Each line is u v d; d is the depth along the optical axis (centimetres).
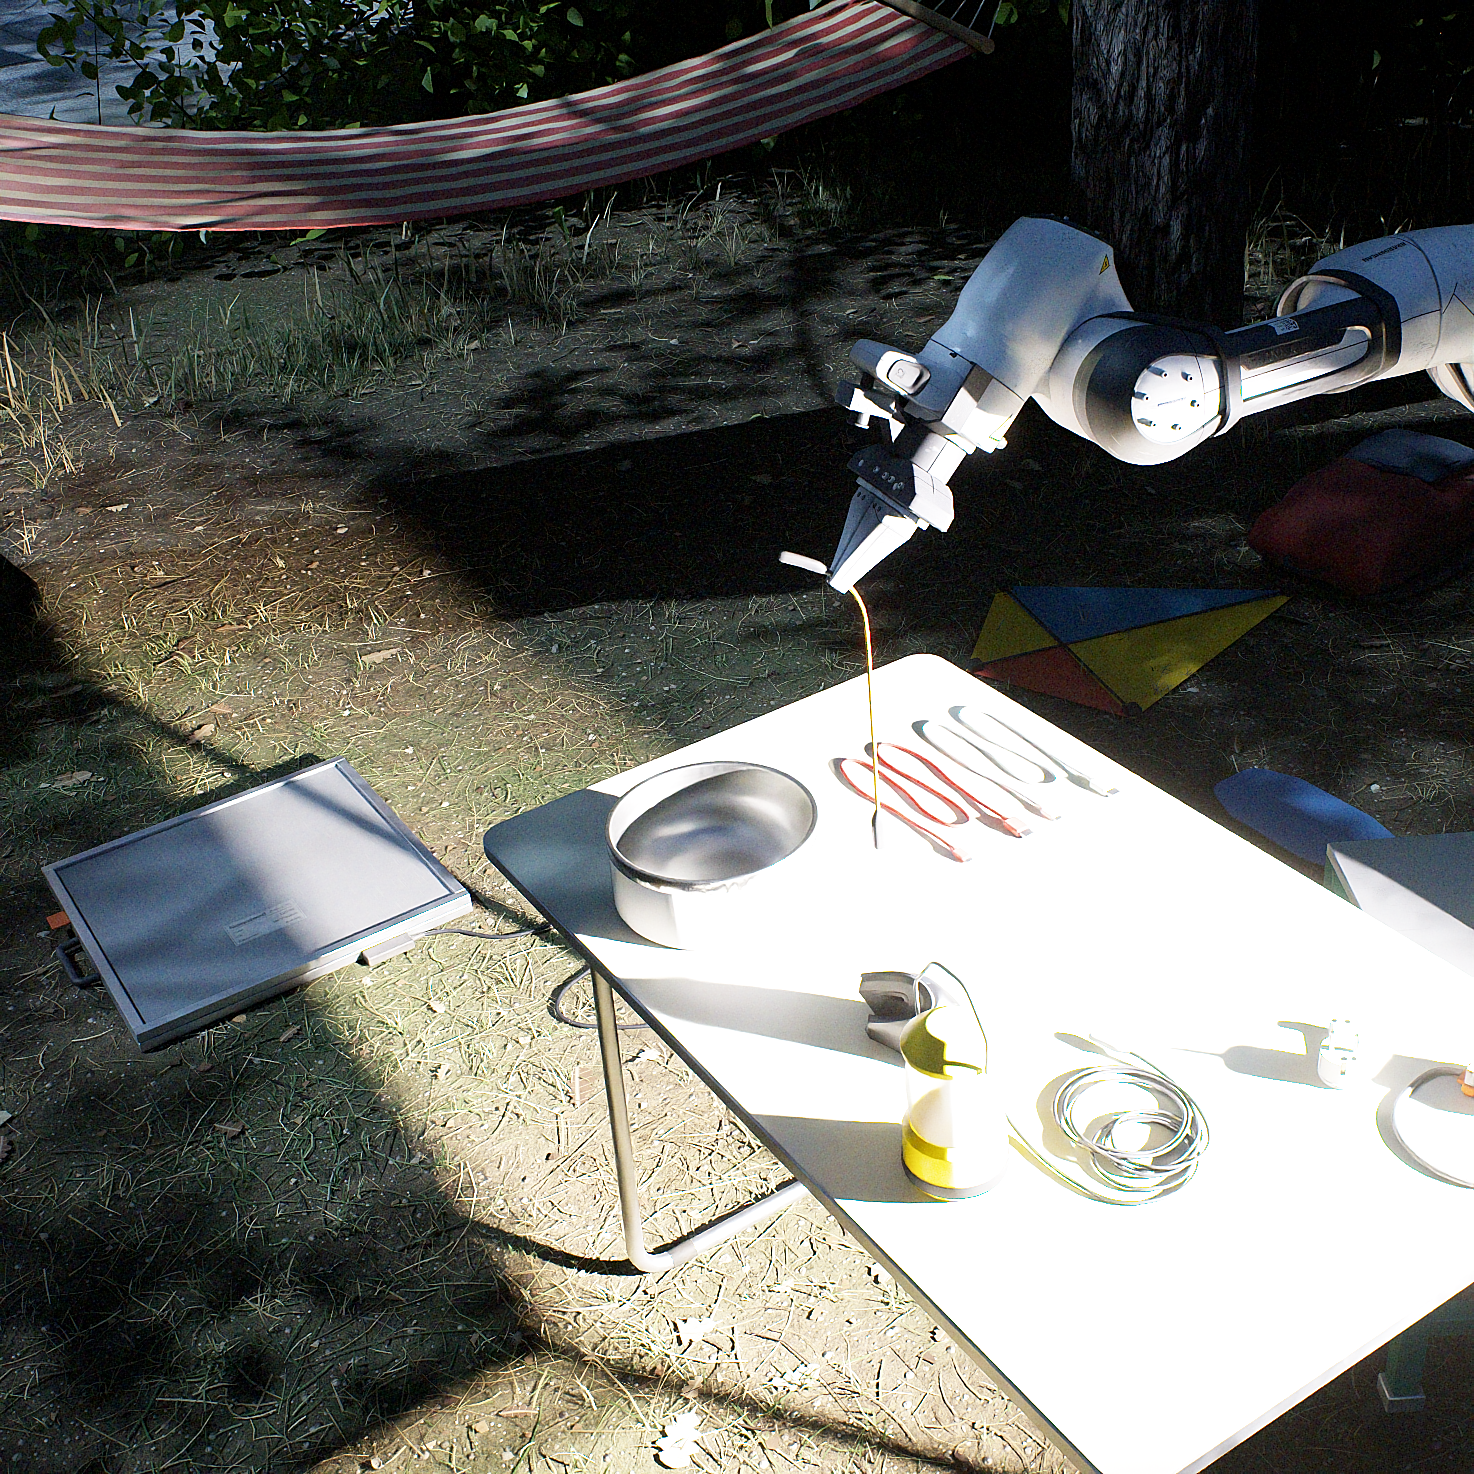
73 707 373.7
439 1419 219.2
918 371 138.6
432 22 595.8
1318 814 302.5
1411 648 348.5
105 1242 247.6
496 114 416.3
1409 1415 201.5
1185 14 385.8
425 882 306.6
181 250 639.9
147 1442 220.0
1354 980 164.8
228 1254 243.7
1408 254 144.3
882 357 137.7
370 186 366.0
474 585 405.5
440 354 533.6
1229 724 331.6
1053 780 195.7
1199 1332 134.0
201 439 492.8
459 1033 277.7
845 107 355.5
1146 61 391.7
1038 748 201.2
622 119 391.6
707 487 438.4
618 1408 218.1
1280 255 542.4
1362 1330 132.9
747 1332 226.0
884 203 615.4
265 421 499.5
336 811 327.2
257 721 359.4
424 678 372.0
